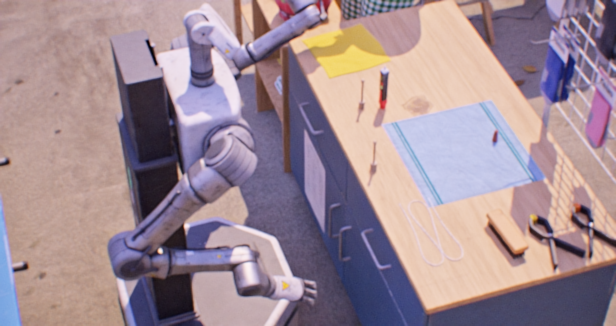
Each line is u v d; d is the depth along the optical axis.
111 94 4.346
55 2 4.817
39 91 4.361
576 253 2.750
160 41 4.604
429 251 2.767
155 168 2.744
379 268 2.863
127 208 3.878
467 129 3.110
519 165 2.999
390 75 3.294
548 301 2.820
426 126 3.120
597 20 4.707
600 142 2.850
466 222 2.842
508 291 2.691
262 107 4.253
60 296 3.580
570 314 2.900
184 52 2.839
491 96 3.220
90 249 3.733
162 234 2.699
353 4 3.816
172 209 2.659
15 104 4.302
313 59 3.353
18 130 4.188
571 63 2.892
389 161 3.014
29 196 3.923
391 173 2.979
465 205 2.888
